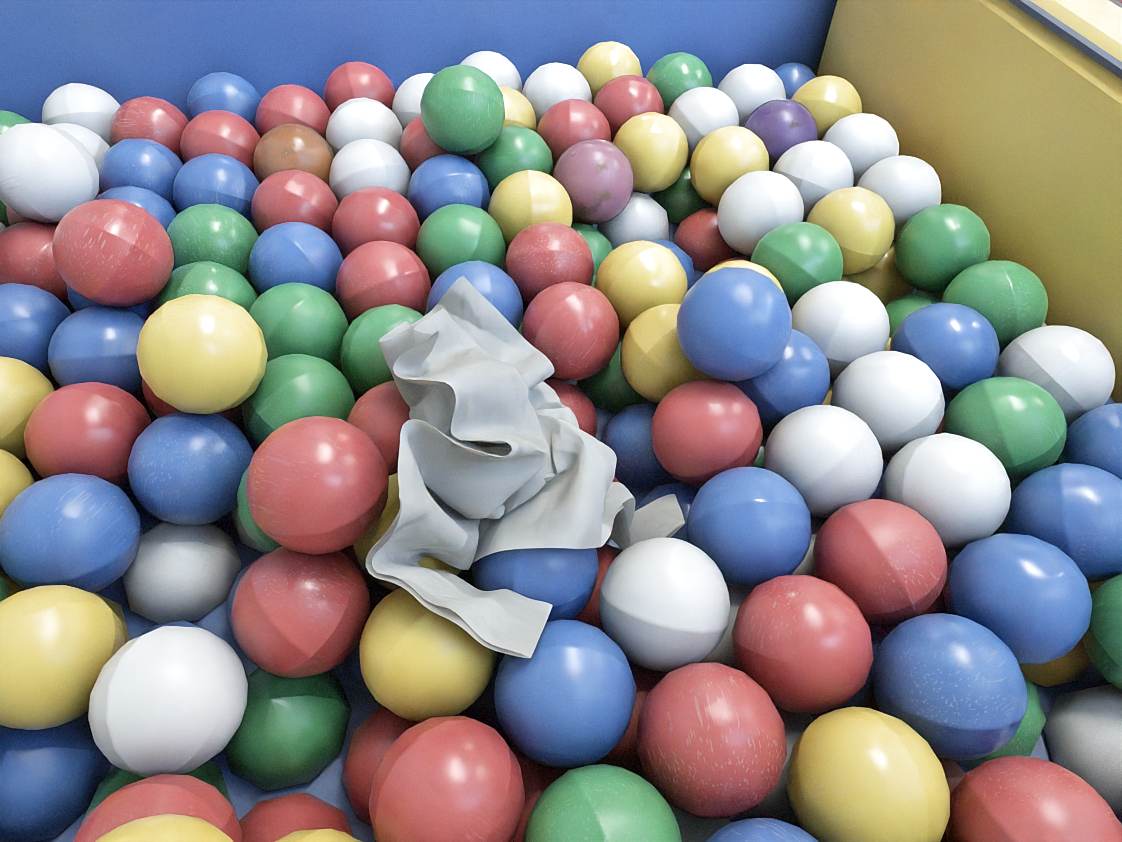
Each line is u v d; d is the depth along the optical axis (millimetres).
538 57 911
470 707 457
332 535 403
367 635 412
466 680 403
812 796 370
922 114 800
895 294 715
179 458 473
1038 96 656
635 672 452
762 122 760
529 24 881
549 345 569
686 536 517
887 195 695
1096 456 509
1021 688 397
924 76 789
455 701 404
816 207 681
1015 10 675
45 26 781
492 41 886
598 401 629
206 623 508
